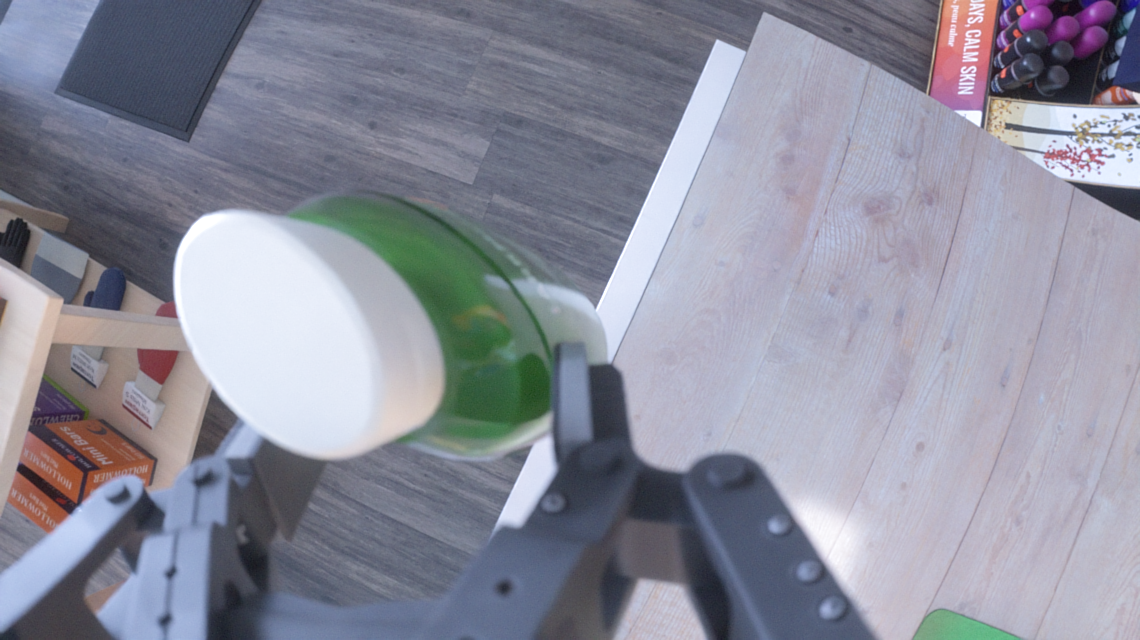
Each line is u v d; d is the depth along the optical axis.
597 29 1.362
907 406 0.498
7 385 0.594
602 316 0.531
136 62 1.473
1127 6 0.930
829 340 0.510
